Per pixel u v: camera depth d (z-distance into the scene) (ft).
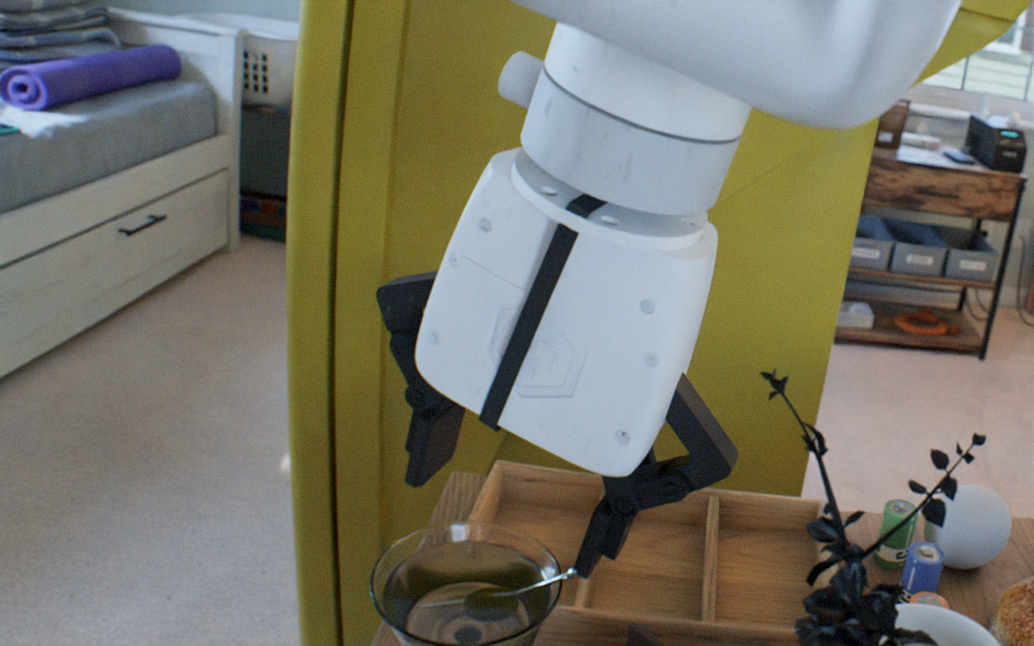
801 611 1.775
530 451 2.849
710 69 0.649
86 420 5.036
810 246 2.872
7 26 6.003
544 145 0.908
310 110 2.374
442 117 2.506
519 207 0.954
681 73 0.690
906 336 9.413
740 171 2.714
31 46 6.419
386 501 2.728
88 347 5.851
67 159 5.625
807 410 3.002
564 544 1.831
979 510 2.005
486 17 2.469
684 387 1.066
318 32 2.333
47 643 3.443
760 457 3.011
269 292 7.567
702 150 0.931
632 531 1.935
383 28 2.369
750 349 2.913
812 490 6.449
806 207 2.841
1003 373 9.294
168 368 5.892
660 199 0.923
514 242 0.959
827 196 2.846
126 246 6.366
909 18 0.517
